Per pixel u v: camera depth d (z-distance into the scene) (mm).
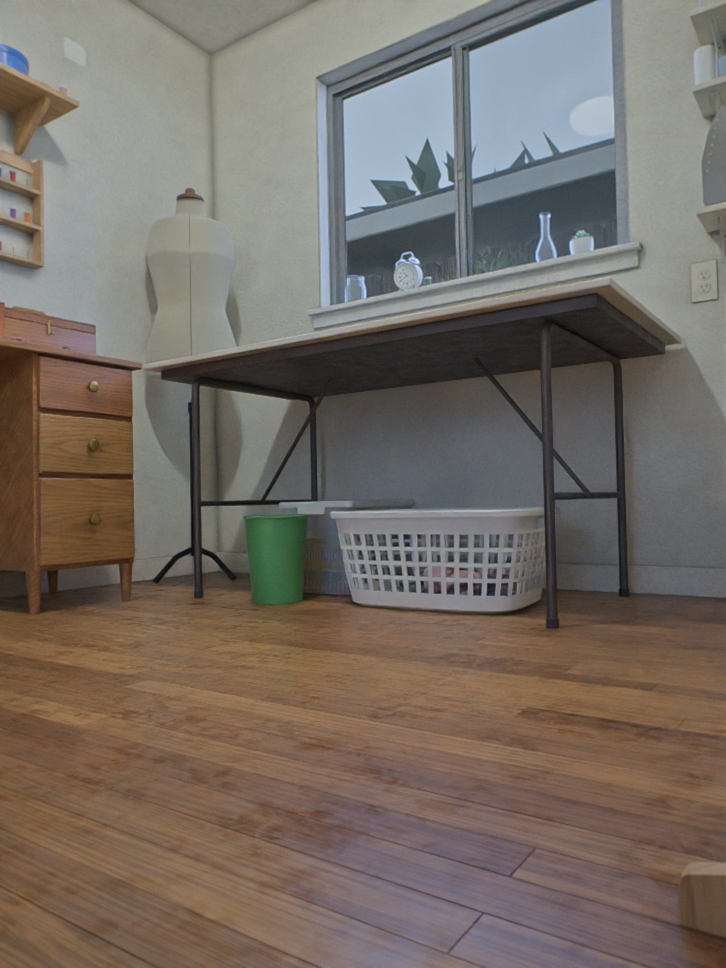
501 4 2550
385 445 2767
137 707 1080
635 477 2246
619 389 2178
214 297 2837
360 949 486
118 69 2900
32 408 2033
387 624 1762
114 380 2234
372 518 1997
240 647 1515
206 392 3238
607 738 899
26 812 715
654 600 2073
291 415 3031
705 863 513
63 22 2702
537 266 2394
